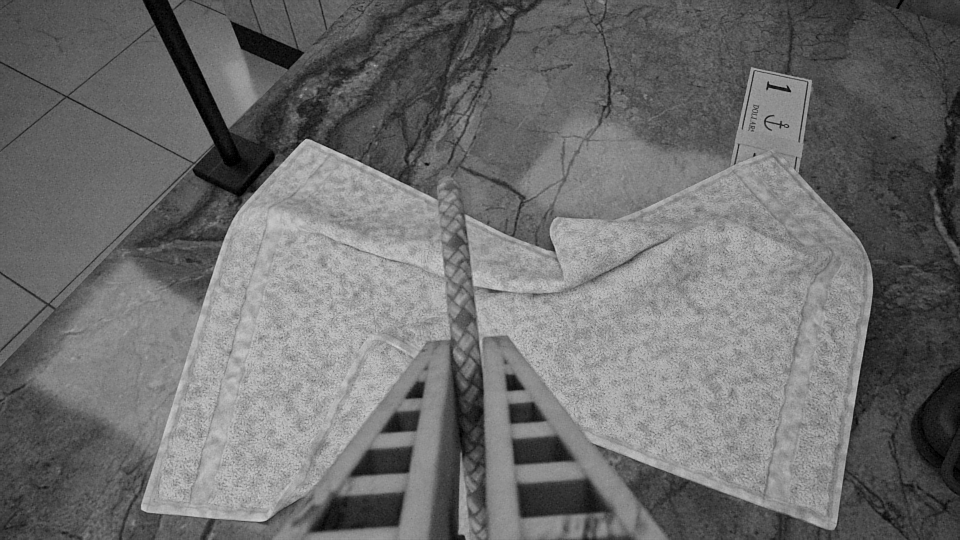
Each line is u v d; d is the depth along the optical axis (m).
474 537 0.106
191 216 0.693
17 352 0.620
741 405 0.572
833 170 0.700
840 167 0.702
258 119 0.759
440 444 0.074
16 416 0.589
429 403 0.083
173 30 0.569
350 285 0.642
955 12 0.876
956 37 0.795
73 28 1.965
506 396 0.083
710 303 0.621
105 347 0.620
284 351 0.609
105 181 1.670
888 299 0.622
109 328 0.630
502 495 0.062
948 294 0.623
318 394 0.587
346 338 0.614
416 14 0.842
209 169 0.709
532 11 0.839
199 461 0.561
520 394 0.084
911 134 0.721
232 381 0.596
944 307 0.617
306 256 0.660
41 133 1.758
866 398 0.575
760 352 0.595
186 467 0.558
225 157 0.699
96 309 0.641
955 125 0.726
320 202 0.691
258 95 1.805
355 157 0.727
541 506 0.065
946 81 0.759
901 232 0.659
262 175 0.718
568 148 0.725
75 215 1.620
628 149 0.722
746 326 0.609
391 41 0.818
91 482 0.558
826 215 0.667
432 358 0.098
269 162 0.723
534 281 0.605
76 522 0.542
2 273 1.544
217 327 0.623
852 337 0.600
